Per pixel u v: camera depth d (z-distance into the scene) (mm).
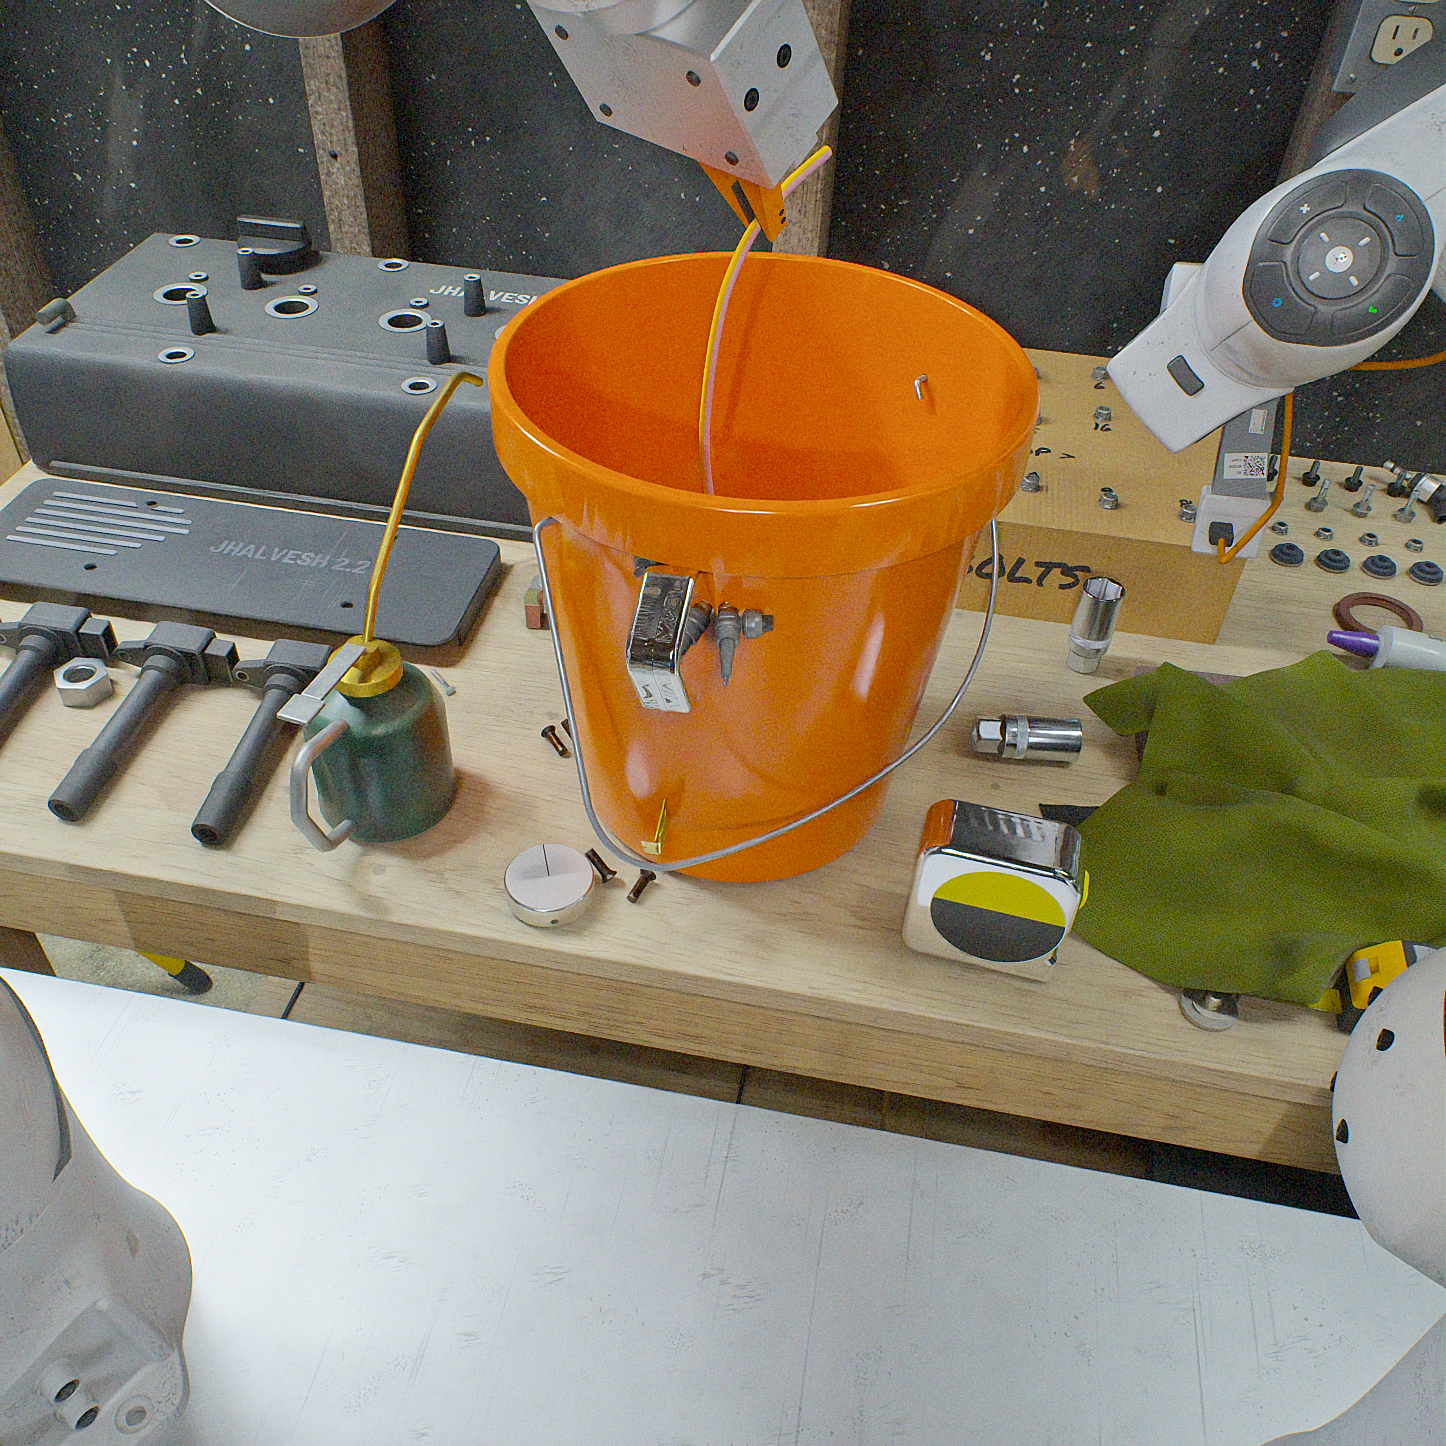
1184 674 819
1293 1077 656
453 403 932
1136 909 717
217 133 1223
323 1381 619
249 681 834
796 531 529
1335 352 546
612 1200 691
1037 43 1042
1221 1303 661
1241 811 714
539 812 775
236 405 961
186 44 1174
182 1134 711
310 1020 1344
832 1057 752
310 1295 649
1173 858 704
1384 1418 470
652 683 542
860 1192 699
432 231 1246
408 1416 609
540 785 792
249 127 1213
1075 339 1197
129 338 984
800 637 586
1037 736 803
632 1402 616
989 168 1112
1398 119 546
